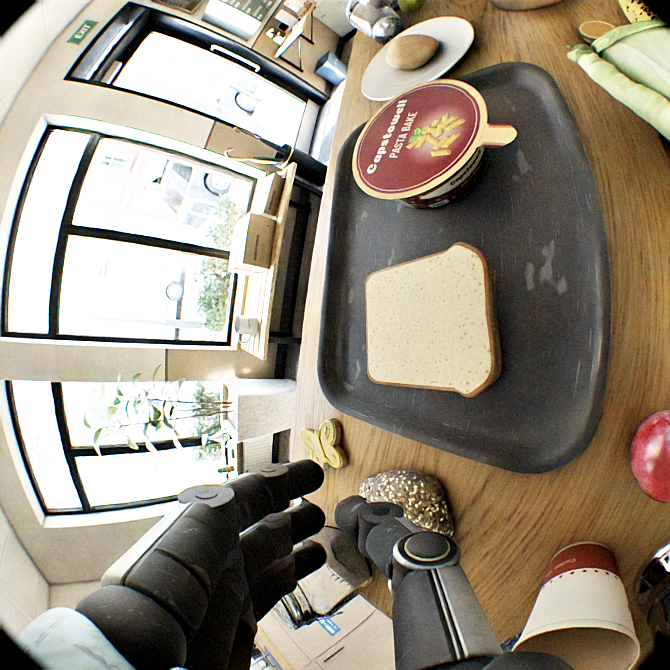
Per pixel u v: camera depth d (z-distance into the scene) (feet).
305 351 1.149
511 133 0.348
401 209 0.775
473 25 0.459
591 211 0.328
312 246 6.413
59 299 3.174
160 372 4.666
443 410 0.644
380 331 0.695
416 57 0.595
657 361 0.258
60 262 3.041
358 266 0.913
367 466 0.841
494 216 0.548
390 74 0.789
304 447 1.129
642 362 0.286
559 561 0.293
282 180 4.842
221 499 0.239
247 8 2.858
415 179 0.545
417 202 0.631
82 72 1.775
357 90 0.980
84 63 1.620
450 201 0.613
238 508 0.254
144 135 3.420
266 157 5.207
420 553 0.225
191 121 3.955
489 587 0.432
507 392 0.519
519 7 0.275
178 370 4.968
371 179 0.654
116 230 3.828
